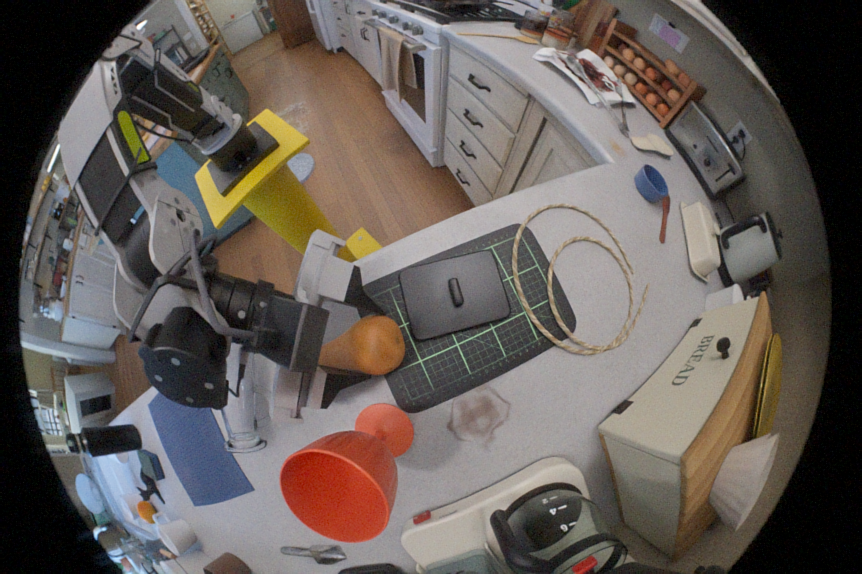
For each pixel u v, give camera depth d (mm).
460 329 311
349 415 304
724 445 98
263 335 129
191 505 251
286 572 232
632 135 406
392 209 1366
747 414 99
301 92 1673
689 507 88
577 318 323
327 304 333
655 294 327
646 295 320
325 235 227
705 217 291
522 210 356
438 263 328
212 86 863
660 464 149
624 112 427
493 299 318
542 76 443
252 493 273
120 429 216
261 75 1865
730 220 367
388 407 299
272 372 315
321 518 143
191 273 117
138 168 69
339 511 160
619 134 403
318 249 224
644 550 140
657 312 320
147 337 83
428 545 227
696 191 380
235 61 2186
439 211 1358
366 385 311
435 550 225
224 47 1995
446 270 326
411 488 282
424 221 1347
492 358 312
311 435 298
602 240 346
